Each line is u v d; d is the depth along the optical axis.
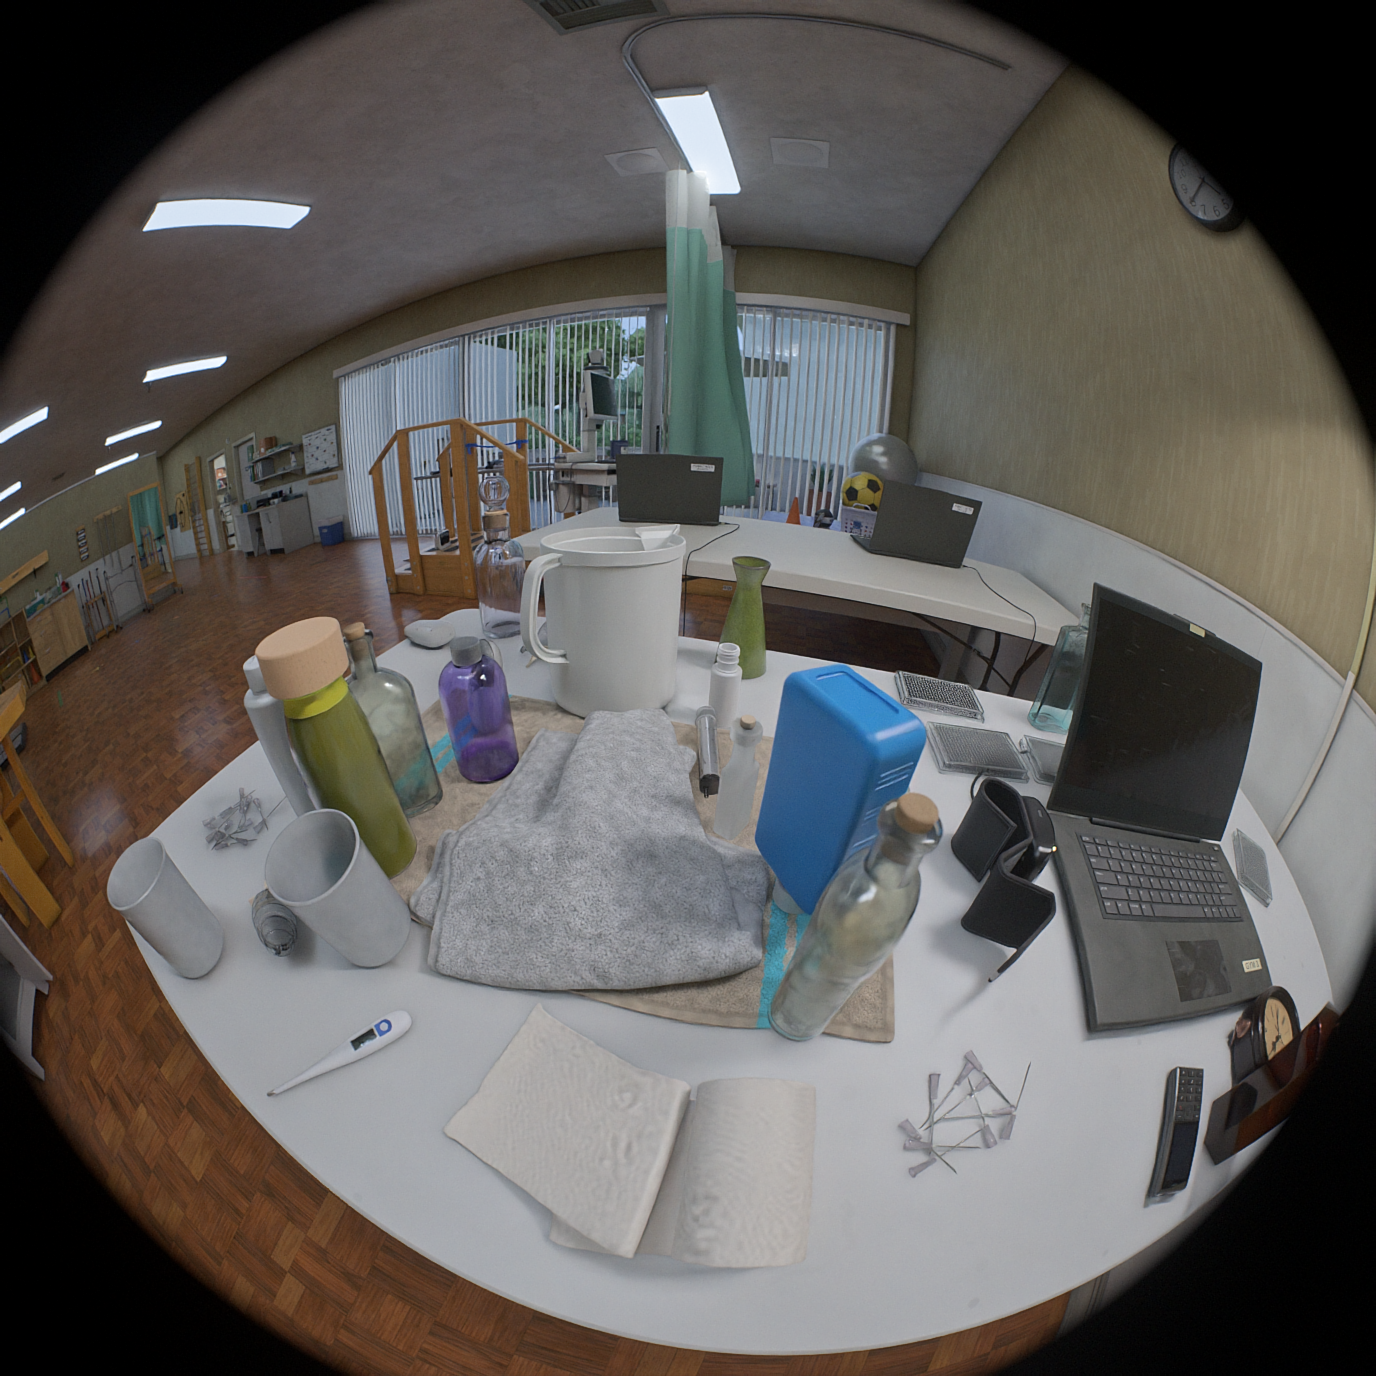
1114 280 0.497
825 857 0.238
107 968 0.439
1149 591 0.729
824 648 2.470
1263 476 0.251
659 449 4.021
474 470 3.340
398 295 3.197
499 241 2.505
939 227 1.681
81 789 0.940
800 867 0.264
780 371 3.293
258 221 0.847
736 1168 0.124
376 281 2.655
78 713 1.436
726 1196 0.113
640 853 0.303
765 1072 0.208
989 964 0.251
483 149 1.145
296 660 0.206
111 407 1.732
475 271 3.081
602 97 0.838
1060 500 1.172
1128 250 0.354
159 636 2.629
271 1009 0.187
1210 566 0.488
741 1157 0.129
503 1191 0.133
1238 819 0.299
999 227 1.022
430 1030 0.213
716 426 2.935
